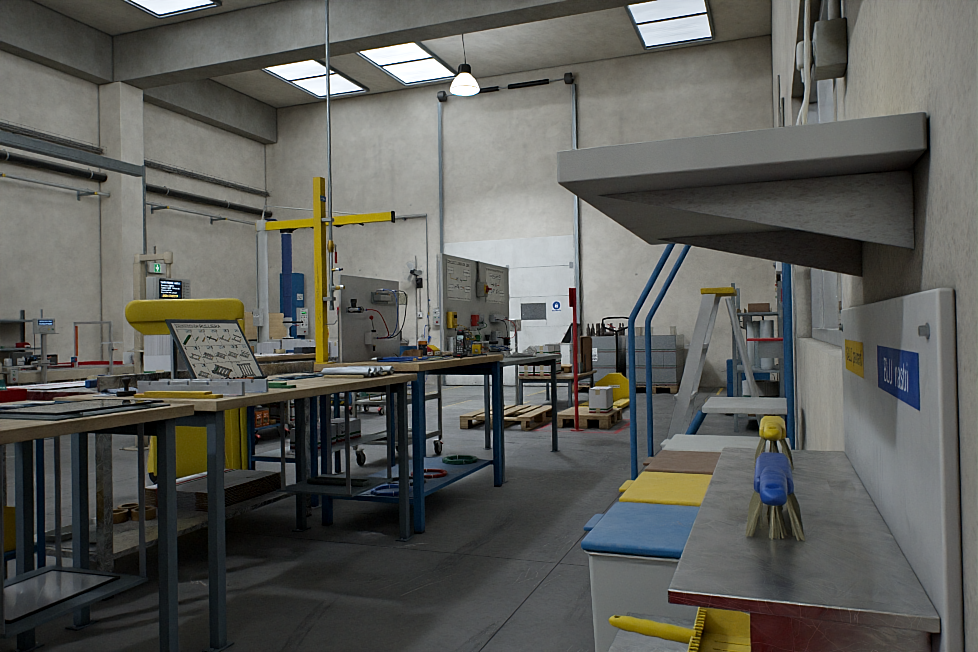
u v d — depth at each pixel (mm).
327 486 3627
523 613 2792
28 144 6276
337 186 15593
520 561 3420
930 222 582
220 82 14447
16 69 10894
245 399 2604
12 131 10815
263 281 11054
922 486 574
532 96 14082
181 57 11614
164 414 2256
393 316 4753
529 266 14007
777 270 4863
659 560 1443
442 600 2943
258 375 3543
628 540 1482
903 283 707
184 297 7120
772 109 12574
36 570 2396
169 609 2310
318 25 10726
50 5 10972
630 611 1466
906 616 526
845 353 1145
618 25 12091
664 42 12829
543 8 9641
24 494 2538
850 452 1108
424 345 4765
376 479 3777
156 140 13363
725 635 1207
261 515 4386
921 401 570
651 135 13289
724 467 1083
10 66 10808
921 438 573
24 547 2533
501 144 14300
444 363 4193
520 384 9977
